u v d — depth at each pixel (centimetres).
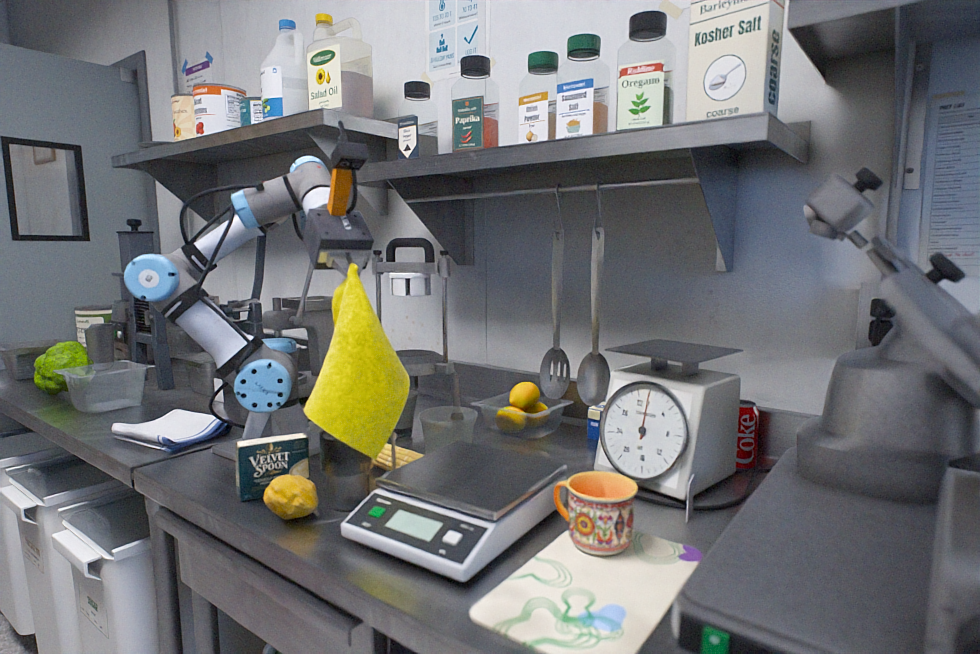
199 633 110.5
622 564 73.6
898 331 75.5
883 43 92.6
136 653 128.2
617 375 103.3
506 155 106.4
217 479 101.8
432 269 127.4
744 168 110.8
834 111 101.1
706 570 58.7
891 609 52.4
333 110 138.5
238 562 84.4
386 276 173.8
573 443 120.6
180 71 233.1
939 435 71.2
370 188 164.4
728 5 89.1
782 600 53.7
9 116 222.2
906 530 67.0
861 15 81.5
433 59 153.7
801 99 103.9
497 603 65.5
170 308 94.6
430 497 79.1
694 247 118.1
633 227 125.5
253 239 214.5
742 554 61.8
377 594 67.9
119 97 250.5
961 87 90.6
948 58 91.2
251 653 151.0
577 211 133.2
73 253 242.2
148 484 103.1
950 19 82.9
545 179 137.3
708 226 116.0
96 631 135.6
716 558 61.0
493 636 60.6
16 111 223.7
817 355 106.8
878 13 80.8
